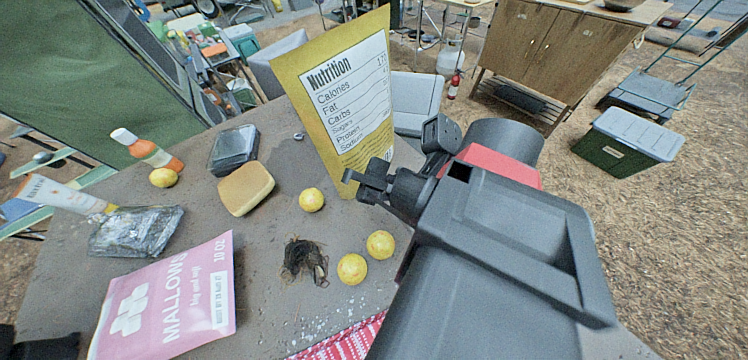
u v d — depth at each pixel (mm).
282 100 643
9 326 229
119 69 454
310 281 324
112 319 252
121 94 480
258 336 283
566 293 51
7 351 219
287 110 607
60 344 268
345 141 280
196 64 1057
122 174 501
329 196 417
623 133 1314
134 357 228
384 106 311
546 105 1789
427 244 68
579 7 1097
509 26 1411
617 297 1024
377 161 238
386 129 345
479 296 54
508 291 55
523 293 55
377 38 250
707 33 2391
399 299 55
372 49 250
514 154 138
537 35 1309
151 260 360
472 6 1558
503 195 79
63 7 357
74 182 1277
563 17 1157
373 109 292
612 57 1083
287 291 317
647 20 944
